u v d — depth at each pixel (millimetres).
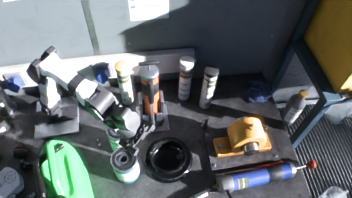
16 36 969
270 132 1182
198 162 1089
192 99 1271
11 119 1166
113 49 1114
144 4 957
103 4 930
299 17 1153
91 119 1186
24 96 1244
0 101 1092
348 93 995
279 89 1477
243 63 1306
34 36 987
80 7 923
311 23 1092
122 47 1113
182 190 1019
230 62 1288
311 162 1049
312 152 1402
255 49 1235
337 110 1579
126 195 998
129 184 1024
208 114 1225
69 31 1000
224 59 1264
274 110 1252
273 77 1397
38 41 1010
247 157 1091
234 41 1176
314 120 1083
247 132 985
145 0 944
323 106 996
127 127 760
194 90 1302
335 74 979
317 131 1478
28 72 814
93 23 989
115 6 945
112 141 997
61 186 787
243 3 1012
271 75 1482
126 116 756
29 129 1141
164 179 1024
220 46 1191
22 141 1105
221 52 1223
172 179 1035
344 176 1315
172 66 1203
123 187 1015
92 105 756
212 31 1112
